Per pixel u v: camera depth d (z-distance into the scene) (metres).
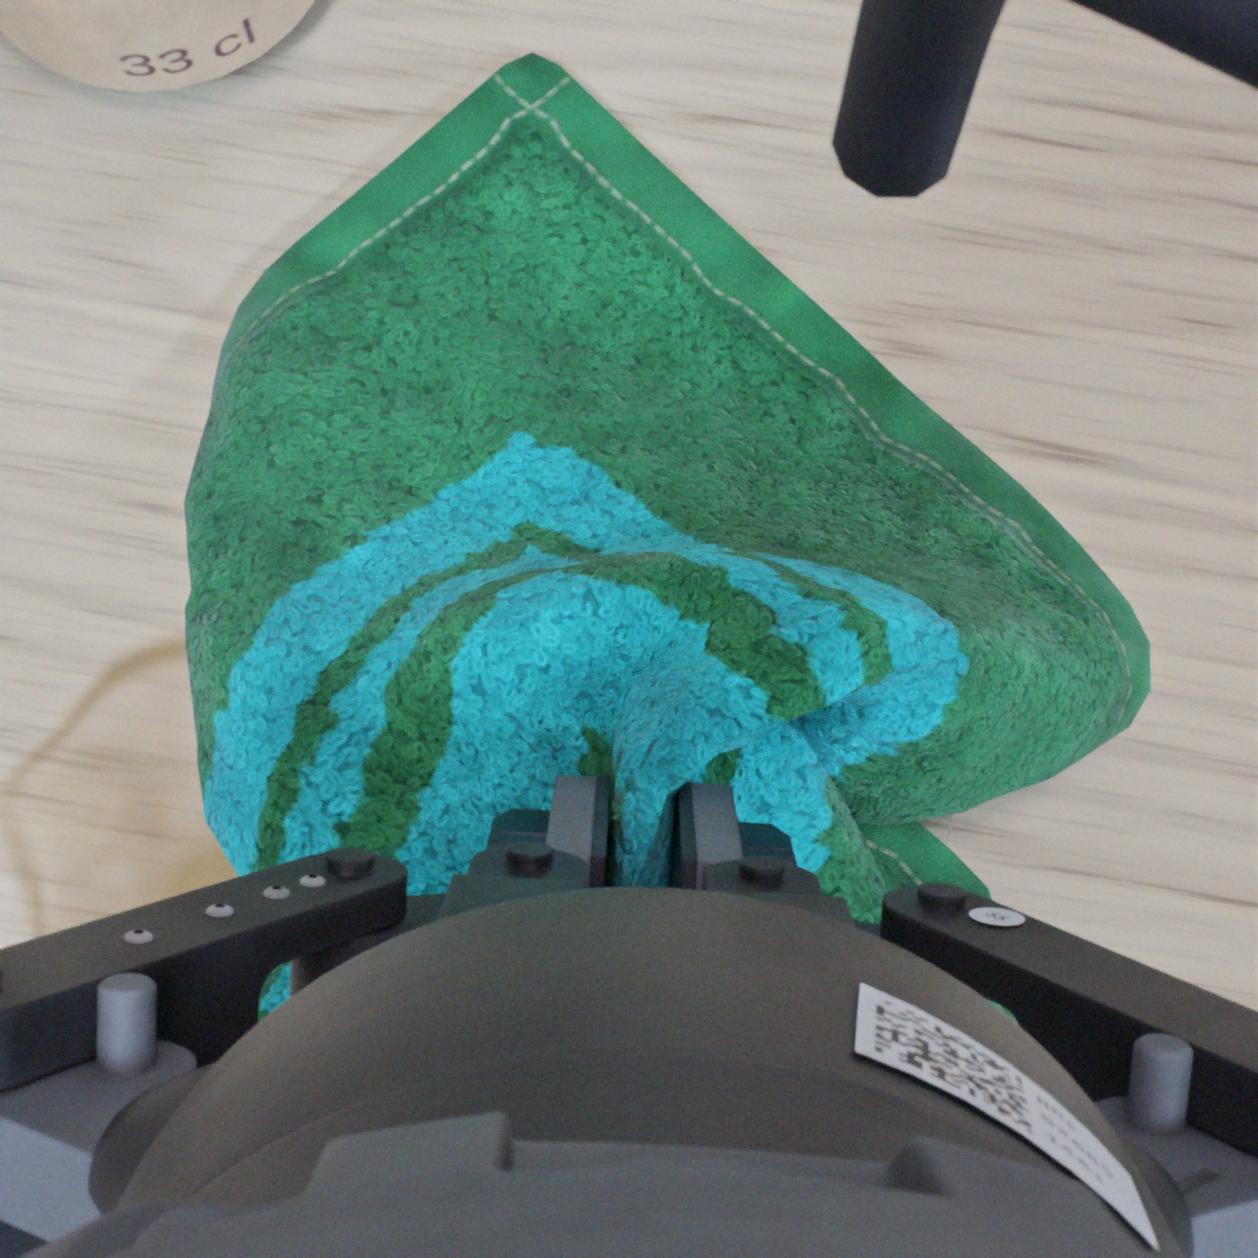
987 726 0.284
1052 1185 0.080
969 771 0.288
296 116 0.342
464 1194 0.071
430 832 0.274
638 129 0.343
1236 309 0.338
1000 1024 0.139
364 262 0.330
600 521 0.304
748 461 0.318
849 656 0.265
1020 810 0.323
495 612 0.276
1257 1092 0.186
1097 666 0.299
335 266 0.329
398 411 0.313
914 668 0.270
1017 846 0.322
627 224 0.335
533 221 0.334
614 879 0.268
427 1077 0.115
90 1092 0.187
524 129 0.338
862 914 0.276
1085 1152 0.125
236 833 0.276
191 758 0.323
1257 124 0.344
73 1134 0.179
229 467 0.304
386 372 0.317
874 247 0.339
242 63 0.332
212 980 0.204
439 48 0.345
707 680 0.267
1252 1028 0.197
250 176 0.340
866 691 0.276
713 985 0.125
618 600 0.274
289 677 0.279
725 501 0.310
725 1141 0.104
